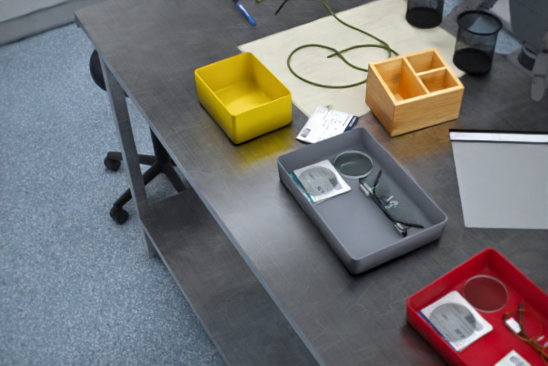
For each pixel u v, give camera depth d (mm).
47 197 2439
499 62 1411
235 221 1128
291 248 1084
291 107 1268
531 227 1092
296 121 1298
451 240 1082
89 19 1585
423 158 1216
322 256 1071
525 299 985
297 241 1094
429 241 1071
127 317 2070
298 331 1000
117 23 1566
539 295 958
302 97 1347
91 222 2348
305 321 988
